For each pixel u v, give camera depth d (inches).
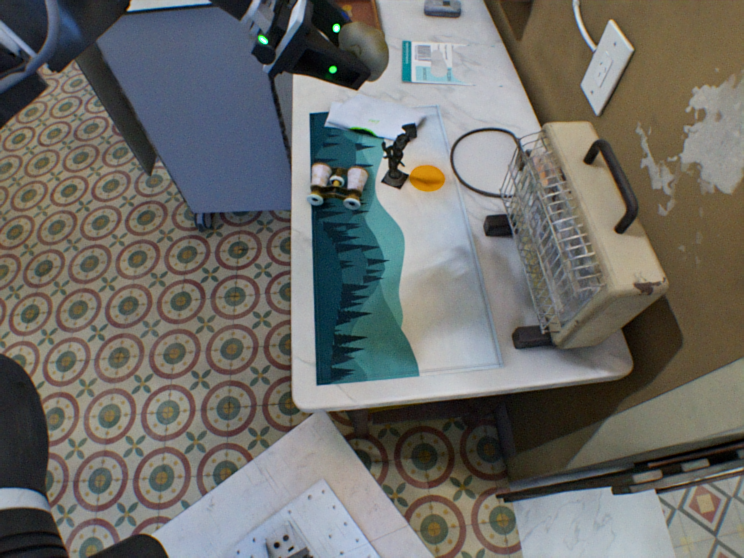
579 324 19.05
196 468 49.22
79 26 9.80
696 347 18.74
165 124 48.11
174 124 48.19
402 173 28.71
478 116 32.17
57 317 58.73
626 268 16.59
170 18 37.16
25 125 79.02
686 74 17.62
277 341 56.93
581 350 23.17
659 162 20.18
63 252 64.12
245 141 51.04
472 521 46.39
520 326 23.90
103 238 65.29
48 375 54.58
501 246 26.47
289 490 31.48
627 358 22.90
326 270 25.70
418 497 47.69
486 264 25.85
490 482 48.34
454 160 29.96
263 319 58.47
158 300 59.97
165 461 49.56
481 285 25.13
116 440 50.66
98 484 48.13
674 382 20.37
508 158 30.05
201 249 64.05
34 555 6.07
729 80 15.40
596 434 28.45
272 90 44.62
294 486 31.62
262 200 60.95
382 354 23.16
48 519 6.99
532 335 22.38
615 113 23.27
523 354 23.11
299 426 33.77
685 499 46.69
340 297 24.83
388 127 30.51
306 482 31.76
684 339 19.51
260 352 56.20
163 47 39.67
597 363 22.79
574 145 19.86
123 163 73.03
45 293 60.63
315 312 24.38
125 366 55.26
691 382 19.27
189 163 53.87
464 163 29.82
